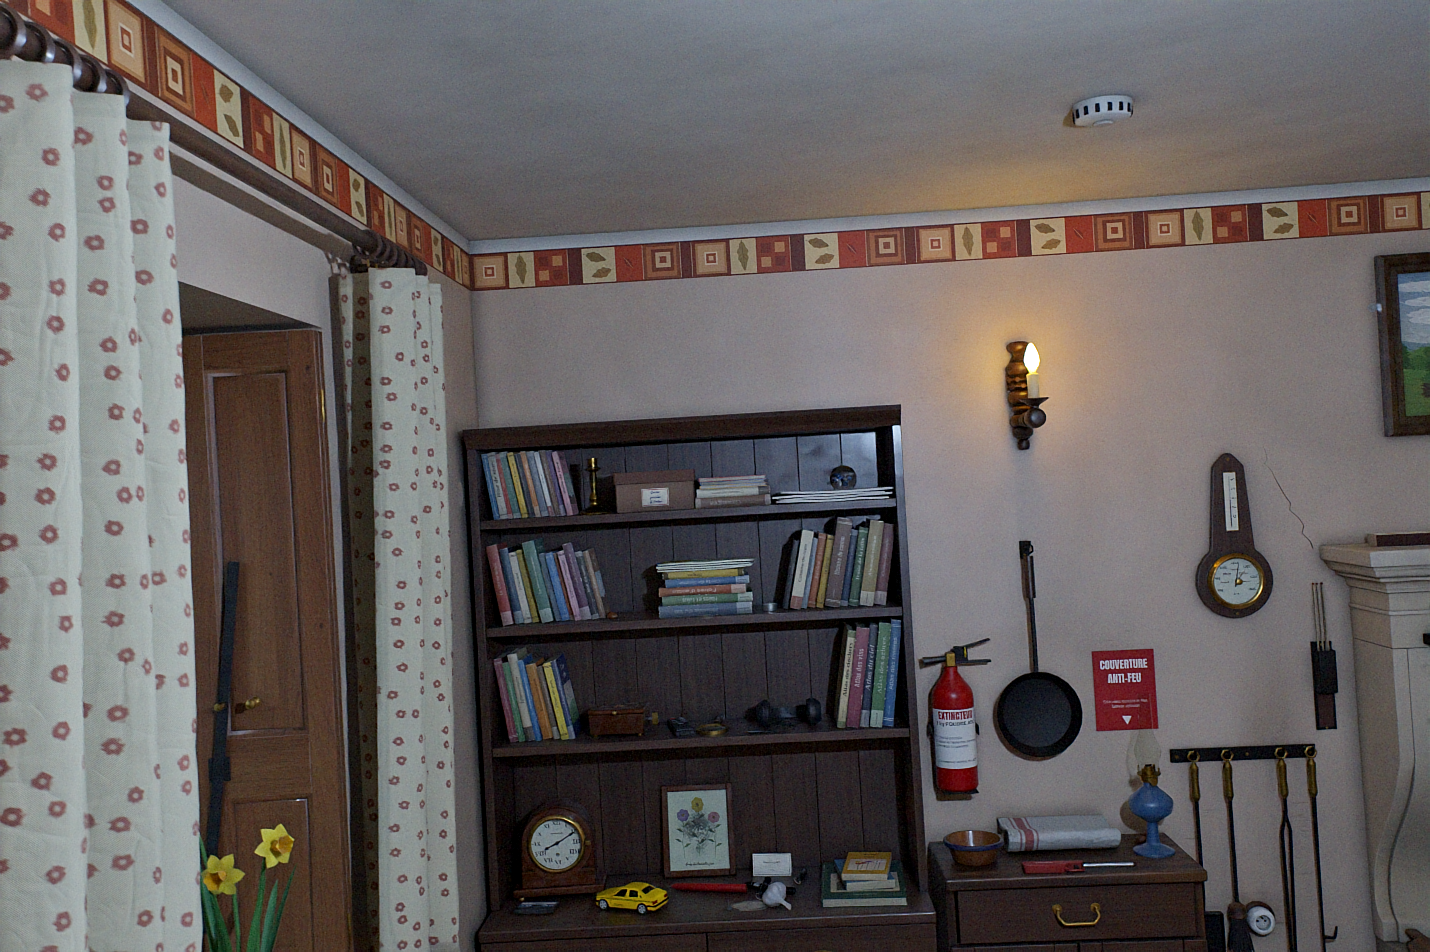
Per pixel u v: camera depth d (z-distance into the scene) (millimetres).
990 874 3132
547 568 3312
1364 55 2287
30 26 1213
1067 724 3382
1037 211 3427
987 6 1918
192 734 1337
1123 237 3421
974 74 2247
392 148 2513
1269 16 2046
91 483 1219
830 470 3436
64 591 1122
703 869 3398
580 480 3460
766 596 3440
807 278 3452
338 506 2316
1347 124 2773
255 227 2010
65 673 1120
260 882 2018
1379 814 3309
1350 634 3398
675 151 2651
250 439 2213
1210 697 3410
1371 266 3398
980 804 3430
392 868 2193
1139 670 3413
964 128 2603
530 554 3283
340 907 2200
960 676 3359
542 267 3477
